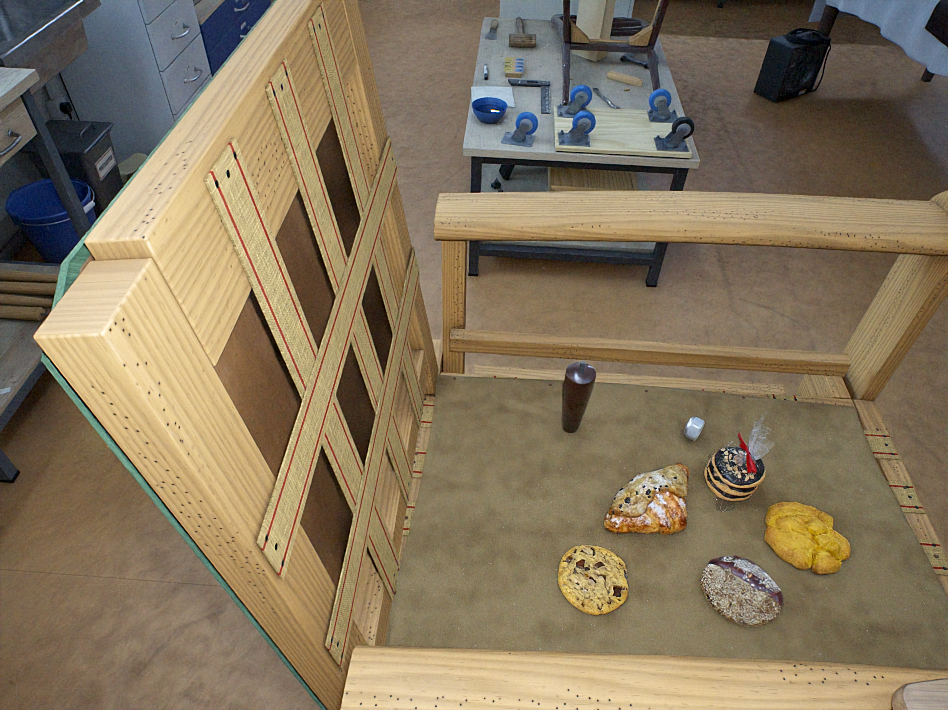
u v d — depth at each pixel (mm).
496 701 469
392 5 4691
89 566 1734
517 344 1034
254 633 1623
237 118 420
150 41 2703
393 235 835
